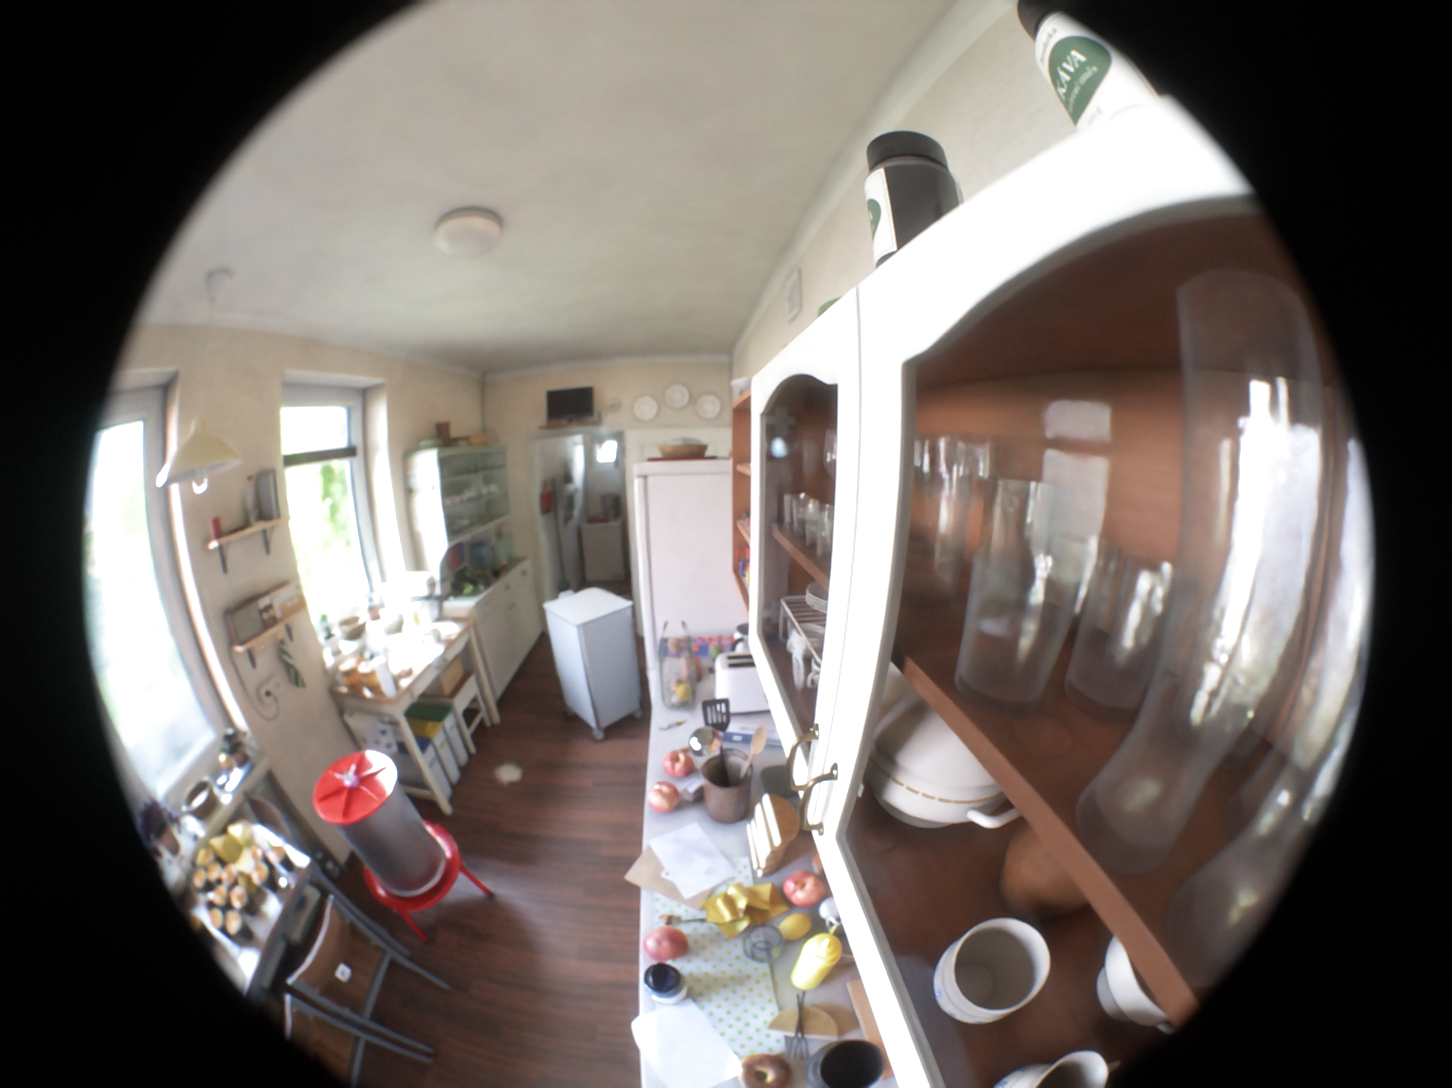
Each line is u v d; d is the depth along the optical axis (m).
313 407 1.238
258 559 0.868
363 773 0.886
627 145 0.614
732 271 1.552
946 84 0.240
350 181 0.324
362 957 0.429
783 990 0.477
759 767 1.167
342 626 1.589
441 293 1.254
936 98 0.284
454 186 0.579
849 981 0.473
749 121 0.543
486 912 1.093
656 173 0.766
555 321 2.056
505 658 2.842
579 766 2.155
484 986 0.730
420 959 0.721
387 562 2.046
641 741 2.429
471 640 2.238
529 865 1.414
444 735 1.810
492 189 0.663
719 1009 0.436
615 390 3.249
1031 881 0.207
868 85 0.359
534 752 2.223
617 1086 0.447
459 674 2.175
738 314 2.213
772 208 0.986
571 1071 0.471
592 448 5.525
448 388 2.484
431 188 0.541
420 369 2.056
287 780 0.814
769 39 0.258
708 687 1.614
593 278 1.513
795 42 0.261
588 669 2.252
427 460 2.063
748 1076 0.273
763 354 1.996
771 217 1.049
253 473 0.801
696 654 1.880
